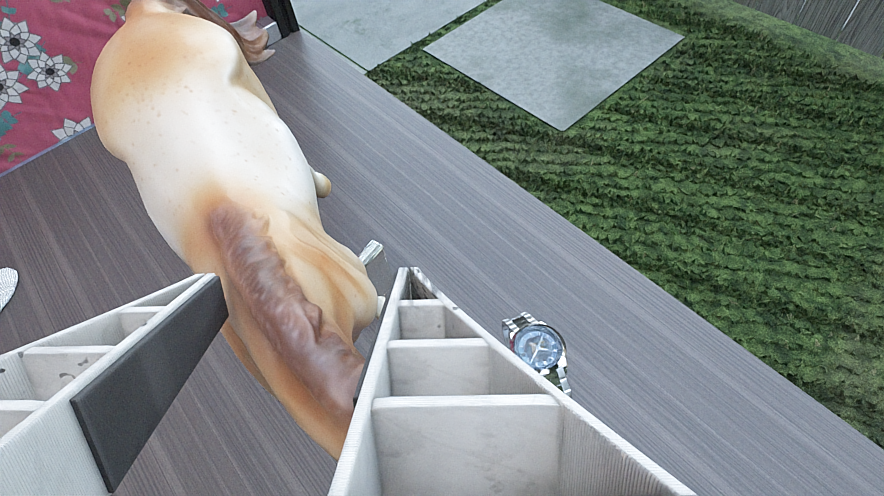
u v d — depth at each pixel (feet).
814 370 4.048
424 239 1.728
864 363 4.040
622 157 5.434
